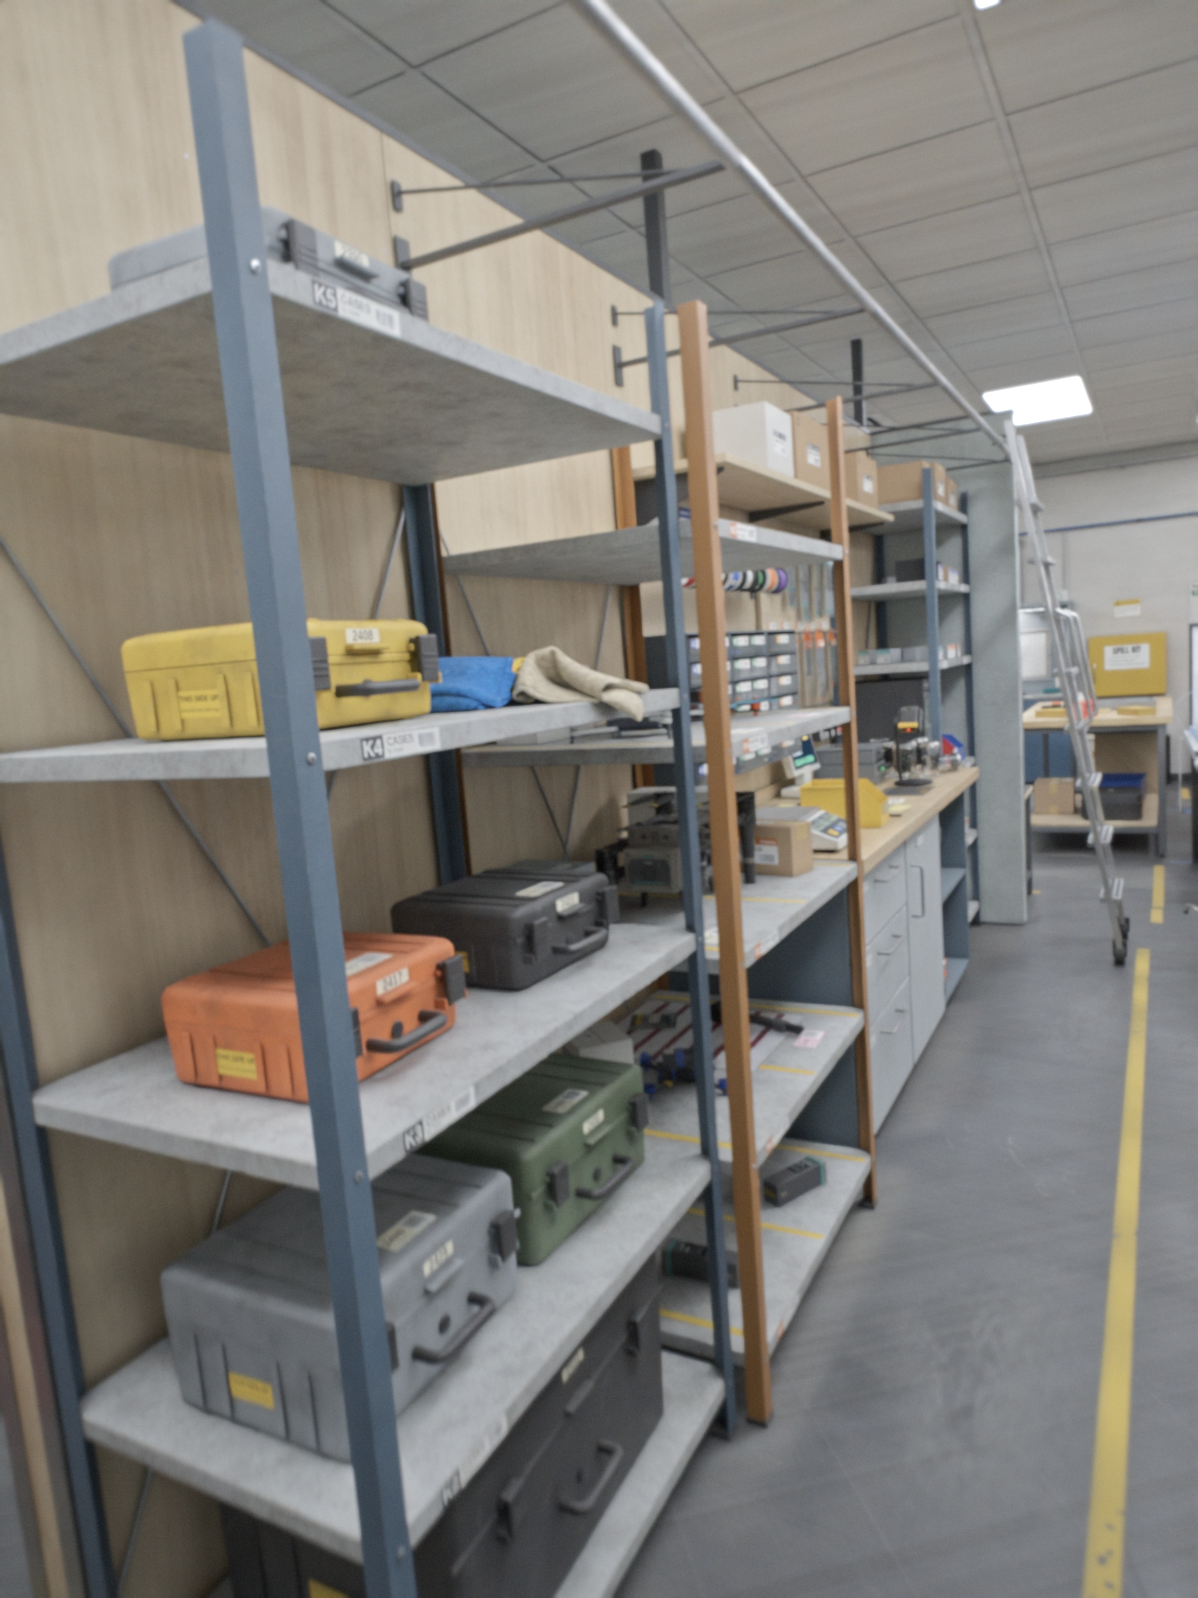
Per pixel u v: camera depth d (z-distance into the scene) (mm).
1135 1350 2055
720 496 3165
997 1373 2021
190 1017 1235
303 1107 1175
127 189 1435
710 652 1748
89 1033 1378
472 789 2143
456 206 2104
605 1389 1602
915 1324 2185
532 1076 1814
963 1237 2486
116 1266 1411
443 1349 1272
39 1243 1291
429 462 1746
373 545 1878
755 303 4428
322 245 1166
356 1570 1329
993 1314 2197
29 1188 1283
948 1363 2060
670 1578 1628
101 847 1395
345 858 1810
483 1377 1325
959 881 4242
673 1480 1693
